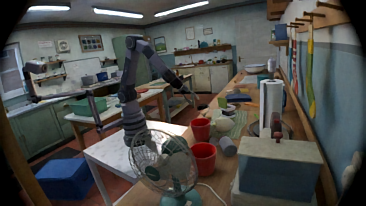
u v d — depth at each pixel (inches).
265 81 30.29
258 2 161.31
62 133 117.83
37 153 100.64
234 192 17.58
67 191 64.25
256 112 43.90
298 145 15.20
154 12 168.39
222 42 193.47
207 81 193.31
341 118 16.75
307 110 33.48
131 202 21.37
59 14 113.59
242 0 161.75
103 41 174.47
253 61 151.06
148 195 22.29
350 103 14.54
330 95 20.49
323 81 23.40
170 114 127.44
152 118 125.63
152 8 152.58
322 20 20.02
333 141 18.75
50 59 122.89
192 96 155.30
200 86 199.47
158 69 32.26
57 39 131.21
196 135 33.65
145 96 93.61
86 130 138.05
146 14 171.75
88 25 156.98
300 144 15.28
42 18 110.07
